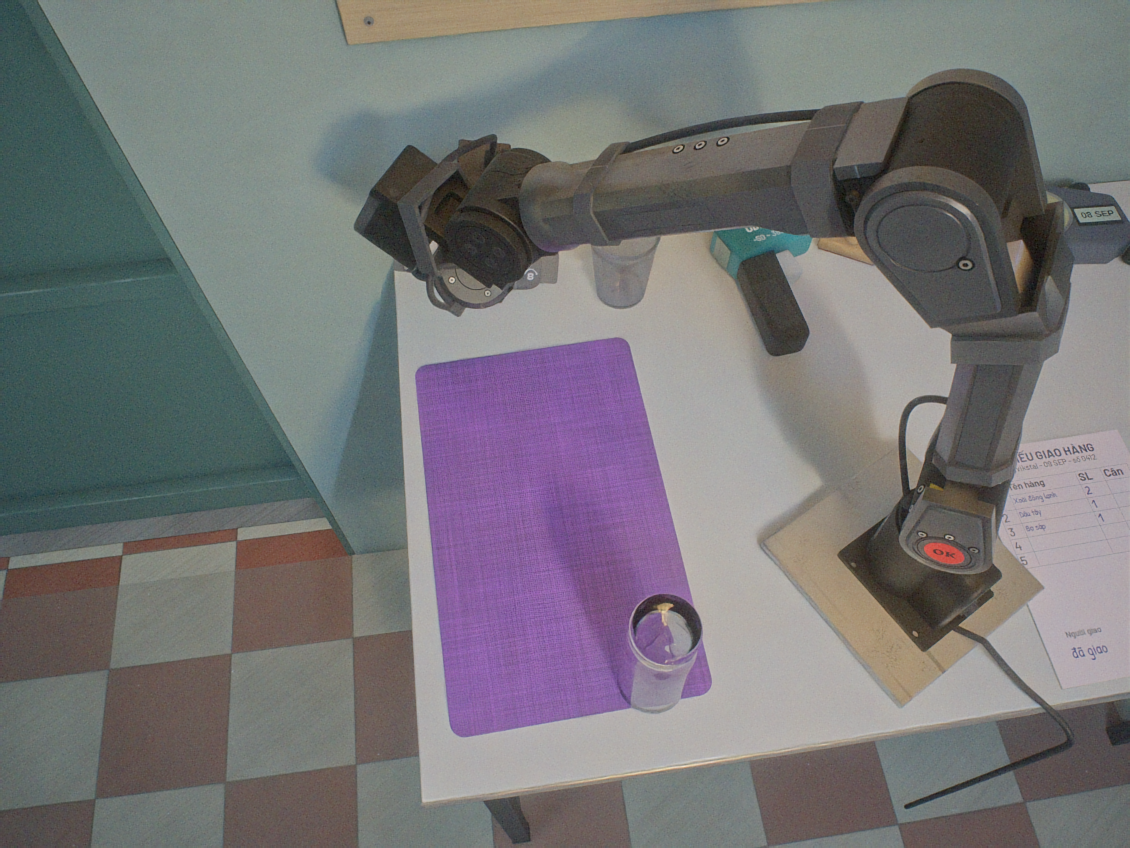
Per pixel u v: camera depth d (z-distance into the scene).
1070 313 0.868
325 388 1.096
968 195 0.369
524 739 0.669
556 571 0.734
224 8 0.650
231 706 1.420
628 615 0.715
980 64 0.795
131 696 1.428
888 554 0.674
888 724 0.673
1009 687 0.686
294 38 0.680
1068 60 0.804
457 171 0.612
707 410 0.814
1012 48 0.784
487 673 0.692
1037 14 0.755
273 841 1.319
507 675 0.691
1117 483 0.770
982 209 0.370
